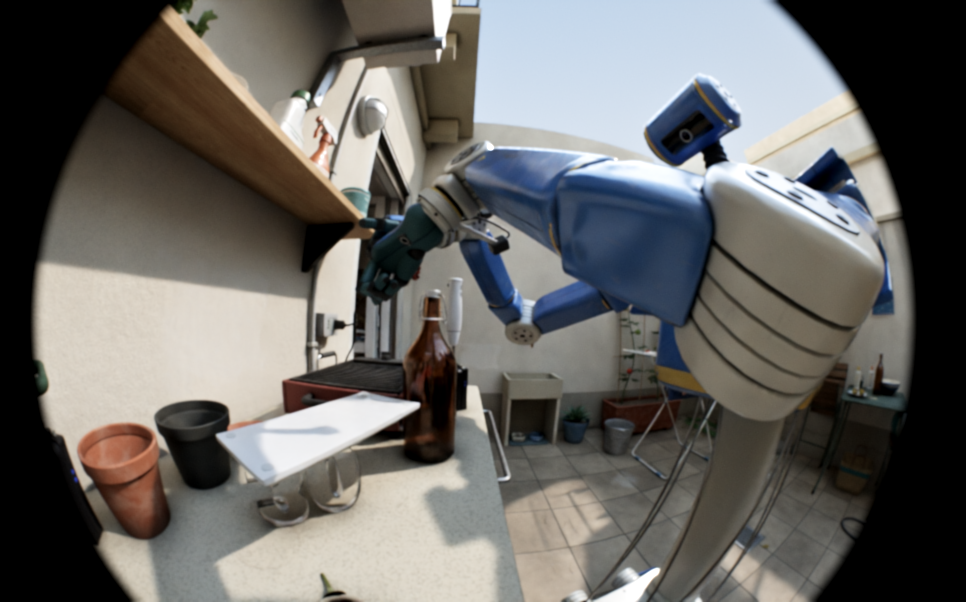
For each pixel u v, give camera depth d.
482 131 2.420
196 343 0.302
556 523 1.117
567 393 2.458
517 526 1.117
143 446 0.108
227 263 0.375
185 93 0.093
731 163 0.064
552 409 2.239
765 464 0.237
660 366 0.386
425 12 0.391
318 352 0.793
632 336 2.371
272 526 0.174
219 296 0.361
